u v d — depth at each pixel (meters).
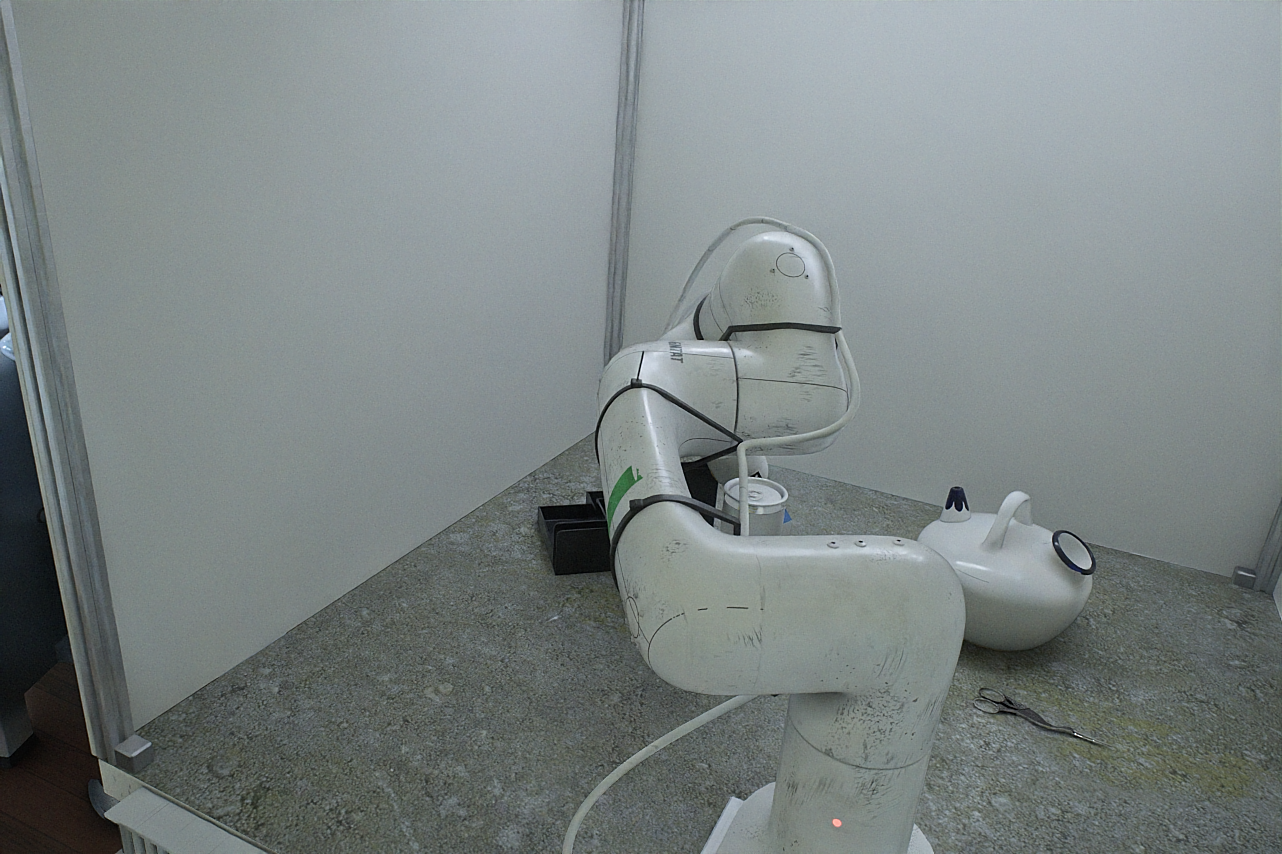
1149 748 0.780
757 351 0.610
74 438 0.593
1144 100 0.967
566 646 0.857
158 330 0.654
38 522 1.742
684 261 1.251
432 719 0.750
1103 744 0.777
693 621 0.427
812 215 1.156
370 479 0.907
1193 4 0.924
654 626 0.437
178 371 0.676
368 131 0.799
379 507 0.930
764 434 0.605
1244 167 0.948
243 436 0.747
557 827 0.654
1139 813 0.708
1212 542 1.072
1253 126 0.934
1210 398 1.027
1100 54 0.972
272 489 0.789
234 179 0.684
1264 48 0.911
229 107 0.666
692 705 0.790
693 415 0.574
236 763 0.690
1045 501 1.141
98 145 0.585
